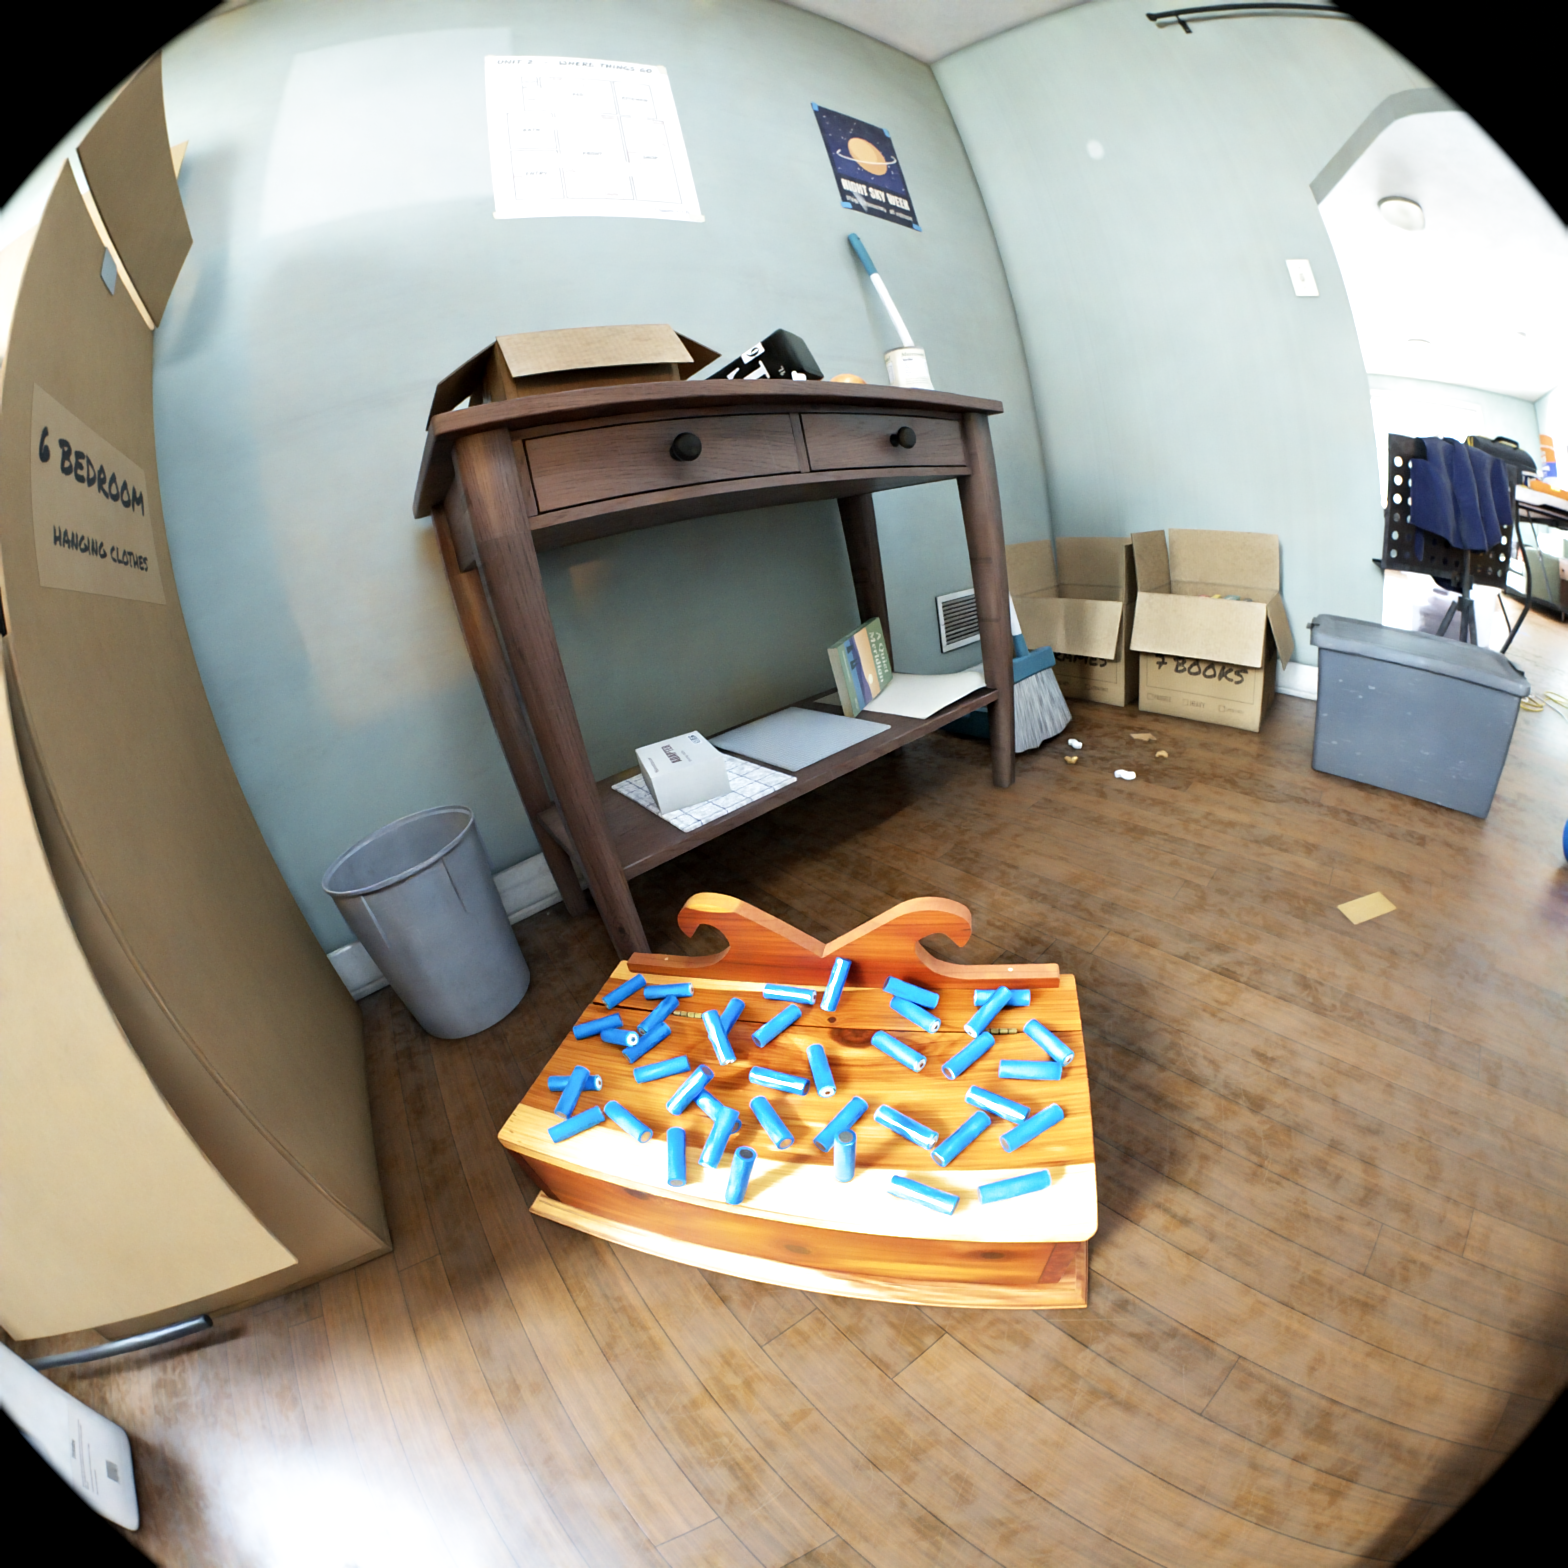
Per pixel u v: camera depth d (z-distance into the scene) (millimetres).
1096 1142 445
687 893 990
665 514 746
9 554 132
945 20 599
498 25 325
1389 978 451
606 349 543
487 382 553
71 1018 179
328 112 286
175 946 324
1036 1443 220
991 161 1065
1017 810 1028
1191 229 805
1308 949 548
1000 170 1071
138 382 308
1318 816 774
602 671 1007
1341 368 732
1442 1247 172
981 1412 256
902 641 1419
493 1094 632
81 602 250
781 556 1158
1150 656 1267
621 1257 429
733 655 1155
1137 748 1158
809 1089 445
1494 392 1757
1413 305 1365
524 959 848
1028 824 977
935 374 1267
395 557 747
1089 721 1341
